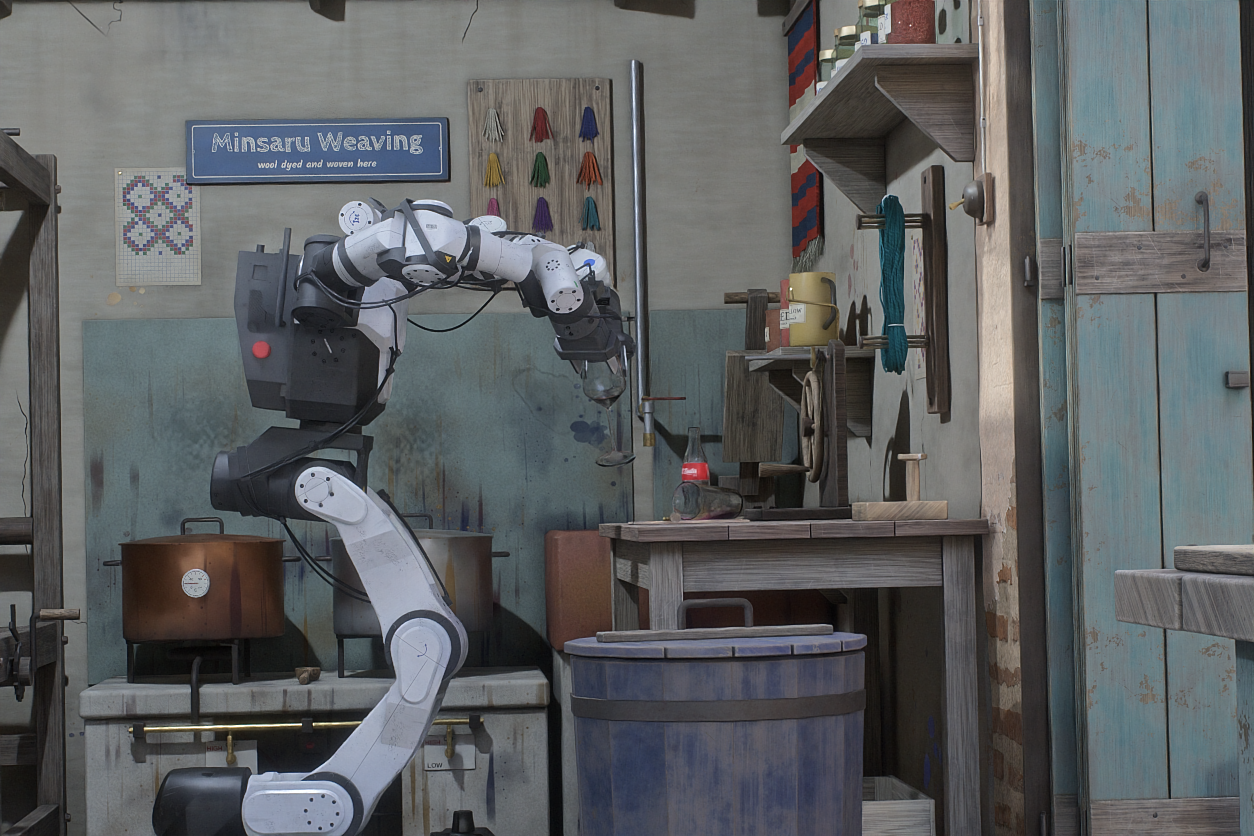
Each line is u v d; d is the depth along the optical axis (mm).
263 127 6676
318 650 6655
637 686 3802
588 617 6136
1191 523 4150
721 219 6760
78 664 6623
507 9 6742
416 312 6704
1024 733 4235
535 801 6115
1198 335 4160
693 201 6757
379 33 6720
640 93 6757
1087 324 4154
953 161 4687
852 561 4406
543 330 6716
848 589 5612
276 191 6691
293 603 6655
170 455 6648
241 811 5208
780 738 3784
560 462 6708
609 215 6726
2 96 6656
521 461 6702
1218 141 4171
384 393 5242
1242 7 4279
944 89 4498
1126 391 4154
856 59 4475
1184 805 4134
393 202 6709
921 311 5016
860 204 5382
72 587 6628
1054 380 4240
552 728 6658
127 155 6671
